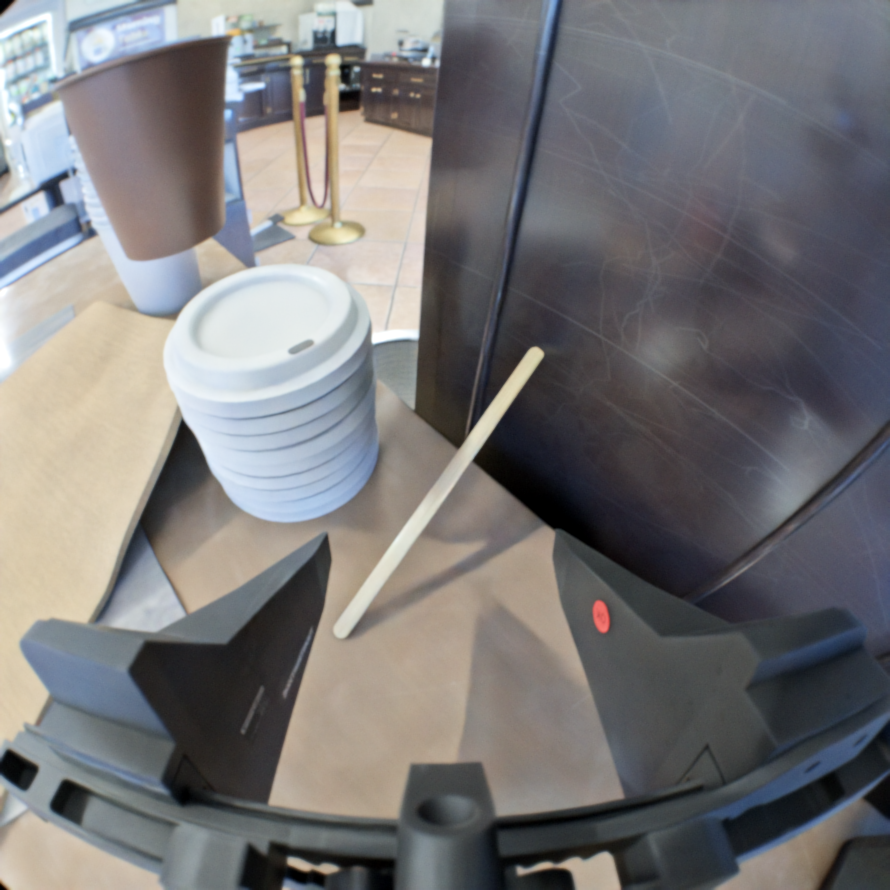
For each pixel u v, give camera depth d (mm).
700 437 134
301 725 126
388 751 124
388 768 121
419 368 244
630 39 76
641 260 117
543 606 163
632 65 81
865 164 54
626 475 169
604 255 126
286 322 138
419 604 159
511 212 138
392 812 111
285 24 3560
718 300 106
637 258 118
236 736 65
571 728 134
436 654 148
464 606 161
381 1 3394
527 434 203
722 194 88
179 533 164
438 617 157
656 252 112
